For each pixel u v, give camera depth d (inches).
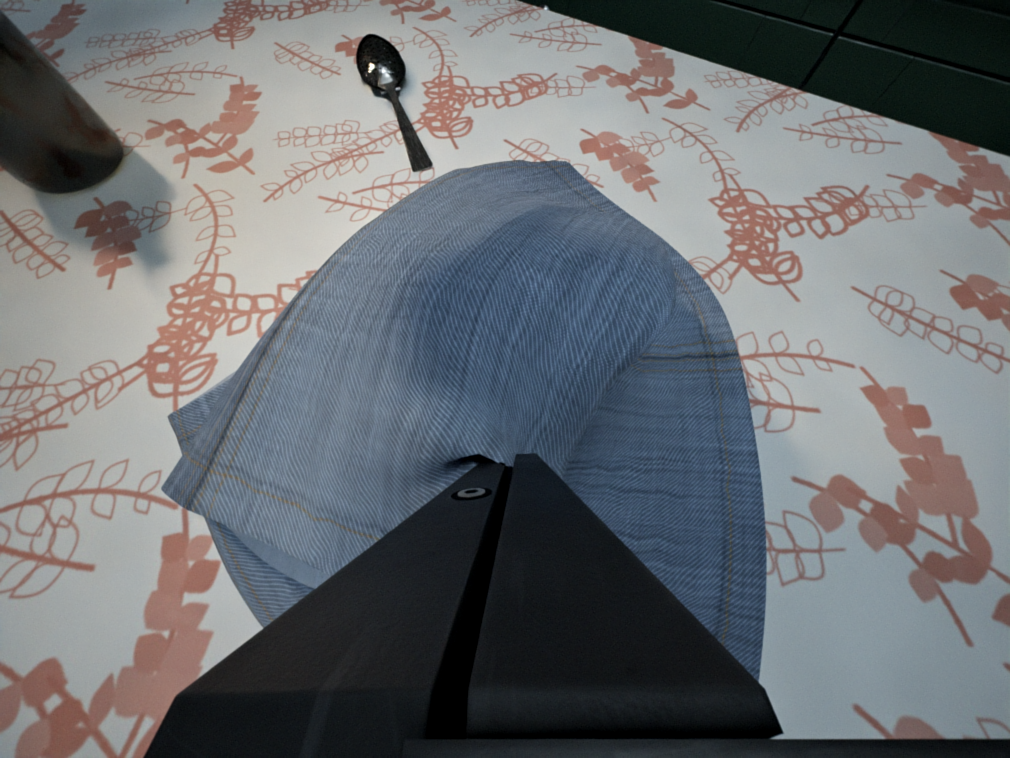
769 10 15.52
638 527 6.83
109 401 8.01
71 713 5.85
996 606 6.39
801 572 6.61
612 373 4.61
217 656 6.14
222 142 11.53
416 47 13.70
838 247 9.69
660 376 8.02
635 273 4.83
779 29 15.77
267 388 6.09
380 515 4.96
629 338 4.51
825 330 8.66
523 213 6.49
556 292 4.55
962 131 15.16
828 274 9.33
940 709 5.82
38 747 5.68
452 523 2.32
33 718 5.83
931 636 6.21
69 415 7.88
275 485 5.66
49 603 6.46
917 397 7.97
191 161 11.17
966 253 9.59
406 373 5.06
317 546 5.21
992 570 6.61
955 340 8.53
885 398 7.96
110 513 7.07
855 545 6.79
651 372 8.01
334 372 5.81
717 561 6.60
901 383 8.10
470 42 13.82
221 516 5.56
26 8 15.00
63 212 10.32
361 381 5.49
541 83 12.73
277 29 14.26
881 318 8.79
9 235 9.98
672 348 8.35
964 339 8.54
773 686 5.95
